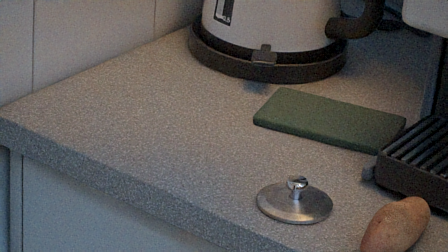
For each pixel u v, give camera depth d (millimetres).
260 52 1246
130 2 1312
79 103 1196
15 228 1245
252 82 1276
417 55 1382
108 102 1204
